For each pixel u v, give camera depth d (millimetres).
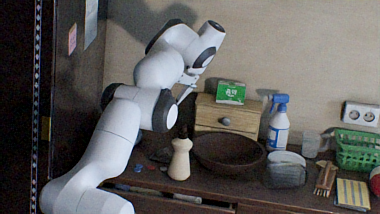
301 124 2715
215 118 2615
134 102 2001
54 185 1891
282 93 2683
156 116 1994
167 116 1999
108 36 2701
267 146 2651
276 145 2627
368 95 2639
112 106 1940
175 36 2343
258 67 2661
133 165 2449
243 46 2641
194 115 2635
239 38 2632
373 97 2639
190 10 2622
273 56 2638
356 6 2532
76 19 2264
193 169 2467
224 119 2582
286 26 2592
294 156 2566
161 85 2058
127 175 2381
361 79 2622
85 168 1883
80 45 2357
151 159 2503
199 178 2413
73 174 1885
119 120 1916
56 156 2273
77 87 2398
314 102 2678
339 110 2675
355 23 2554
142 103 2008
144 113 2004
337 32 2574
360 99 2649
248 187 2391
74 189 1870
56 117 2208
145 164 2465
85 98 2526
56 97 2177
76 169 1892
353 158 2669
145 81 2050
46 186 1898
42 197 1889
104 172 1899
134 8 2649
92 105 2644
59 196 1869
